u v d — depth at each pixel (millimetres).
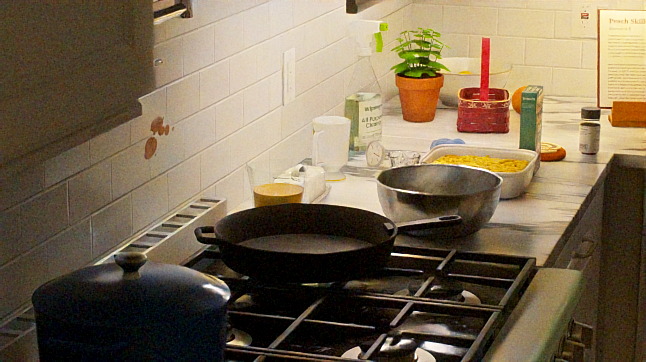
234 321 2562
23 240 2291
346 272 2595
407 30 4309
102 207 2538
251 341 2470
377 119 3604
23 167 1637
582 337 2712
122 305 2060
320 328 2410
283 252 2565
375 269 2640
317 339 2483
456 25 4315
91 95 1733
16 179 2256
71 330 2051
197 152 2911
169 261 2677
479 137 3758
